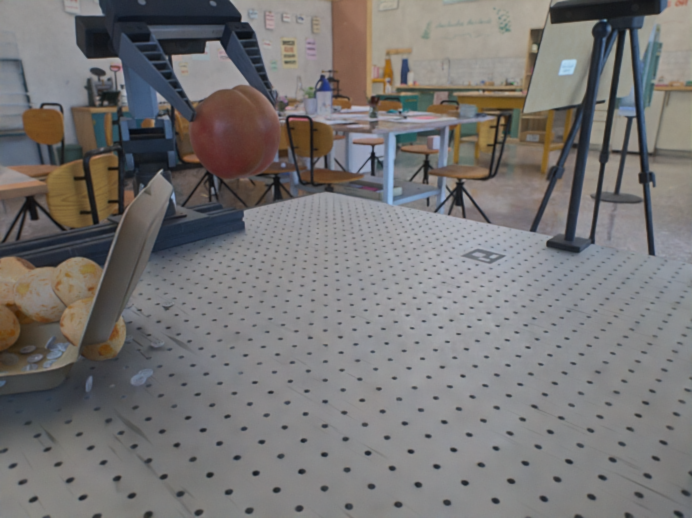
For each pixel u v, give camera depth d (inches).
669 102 260.53
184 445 16.35
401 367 20.70
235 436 16.75
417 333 23.46
